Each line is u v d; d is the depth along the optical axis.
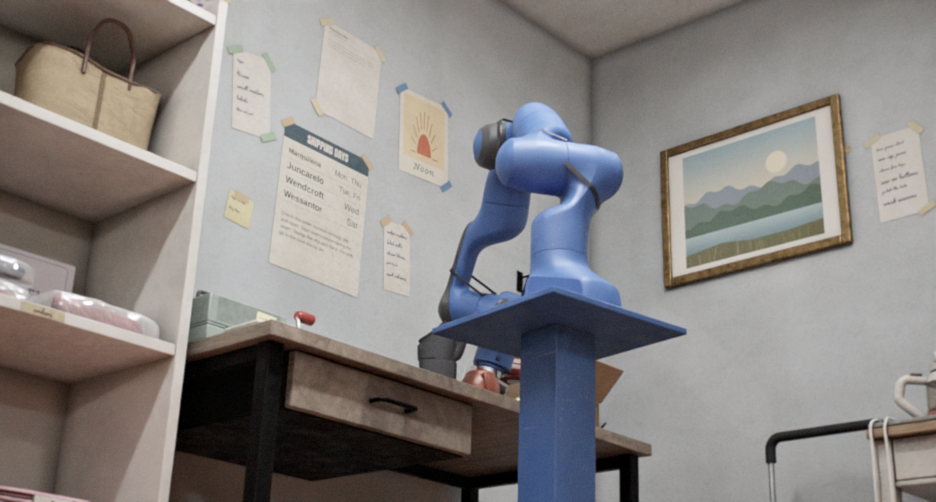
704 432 3.752
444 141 3.799
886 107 3.668
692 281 3.923
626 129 4.303
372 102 3.598
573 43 4.410
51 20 2.691
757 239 3.814
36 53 2.520
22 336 2.341
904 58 3.676
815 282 3.654
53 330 2.301
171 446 2.370
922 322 3.404
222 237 3.089
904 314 3.445
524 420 2.368
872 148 3.657
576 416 2.338
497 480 3.387
